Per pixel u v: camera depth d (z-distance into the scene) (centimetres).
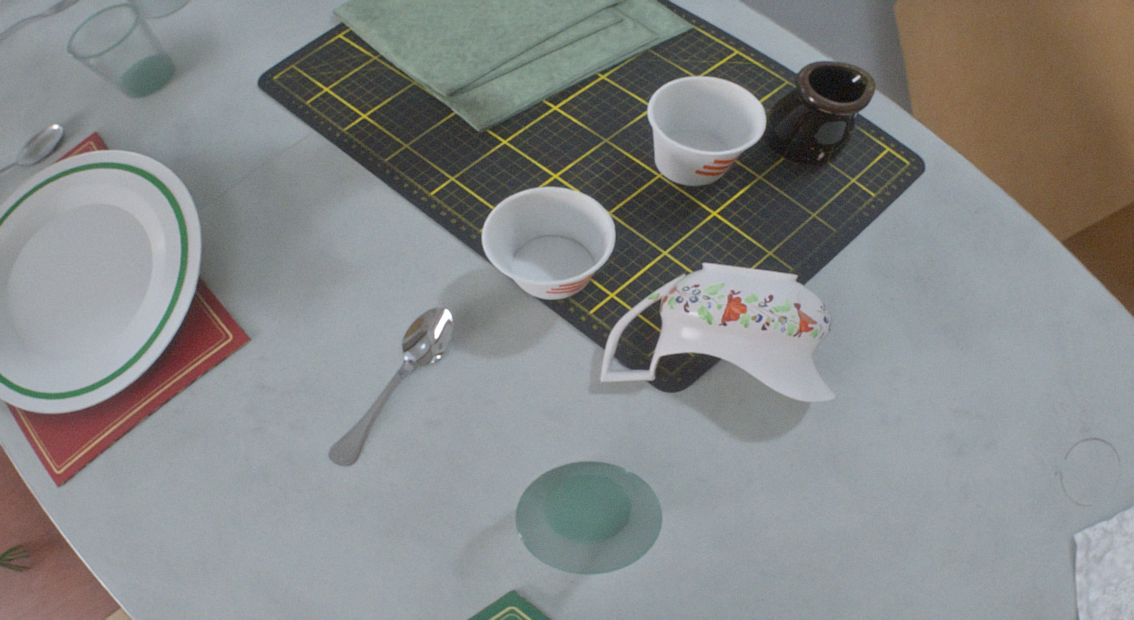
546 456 46.6
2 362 45.9
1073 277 49.8
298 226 50.9
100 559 44.1
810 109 45.1
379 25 54.5
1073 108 77.2
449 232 50.6
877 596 43.7
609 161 51.8
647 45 54.5
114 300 48.4
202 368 47.6
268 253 50.4
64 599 69.4
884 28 143.3
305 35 55.9
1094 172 73.4
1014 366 48.0
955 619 43.0
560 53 54.0
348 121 52.9
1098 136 71.9
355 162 52.3
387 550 44.9
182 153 52.9
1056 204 82.9
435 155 52.0
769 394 47.6
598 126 52.6
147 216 49.6
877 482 45.9
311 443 46.8
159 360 47.8
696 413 47.3
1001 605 43.1
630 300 49.0
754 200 51.0
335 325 48.9
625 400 47.5
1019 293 49.5
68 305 48.3
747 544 44.9
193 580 43.9
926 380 47.8
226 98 54.3
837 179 51.5
